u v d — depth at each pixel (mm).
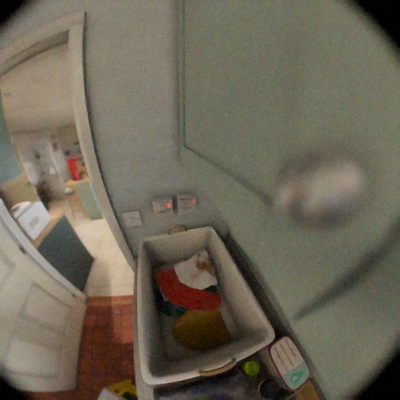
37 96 825
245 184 122
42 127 2362
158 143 444
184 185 560
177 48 282
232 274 443
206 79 165
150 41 251
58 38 144
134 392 363
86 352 589
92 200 2168
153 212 591
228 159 153
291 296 65
